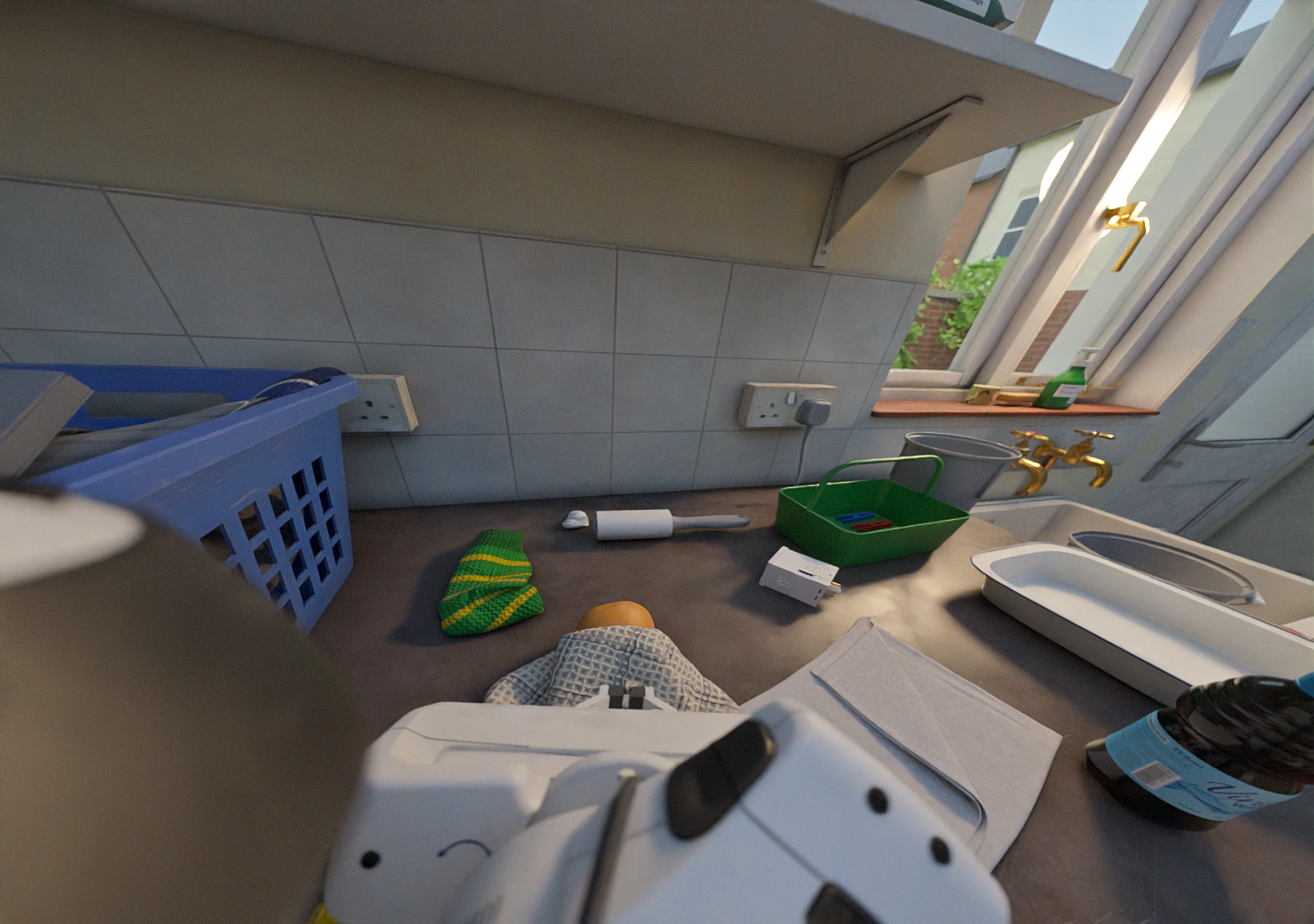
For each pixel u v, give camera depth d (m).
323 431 0.345
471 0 0.266
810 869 0.073
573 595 0.421
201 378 0.382
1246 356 0.912
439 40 0.306
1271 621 0.742
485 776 0.124
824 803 0.079
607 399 0.569
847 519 0.611
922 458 0.512
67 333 0.385
